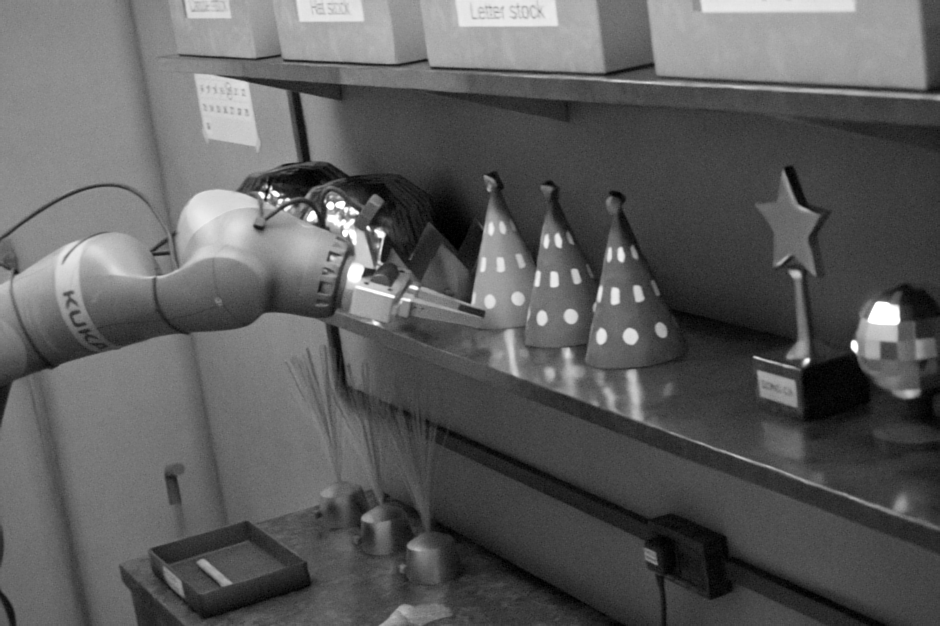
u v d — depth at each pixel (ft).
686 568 7.108
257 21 8.045
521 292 7.044
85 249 7.067
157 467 12.984
